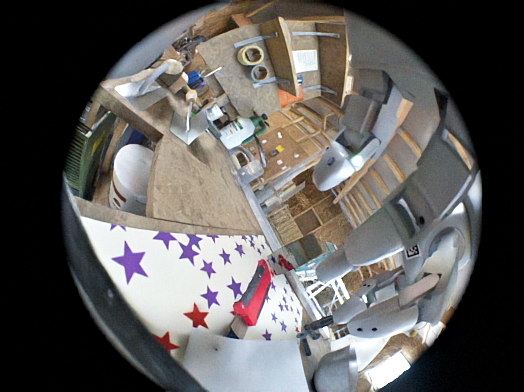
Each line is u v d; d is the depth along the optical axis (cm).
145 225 6.1
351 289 363.3
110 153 16.3
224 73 28.9
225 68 26.6
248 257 19.8
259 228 36.2
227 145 52.8
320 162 7.9
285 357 7.7
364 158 5.8
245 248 20.8
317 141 349.4
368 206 269.4
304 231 552.0
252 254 21.8
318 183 8.3
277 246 36.2
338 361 5.9
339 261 8.7
